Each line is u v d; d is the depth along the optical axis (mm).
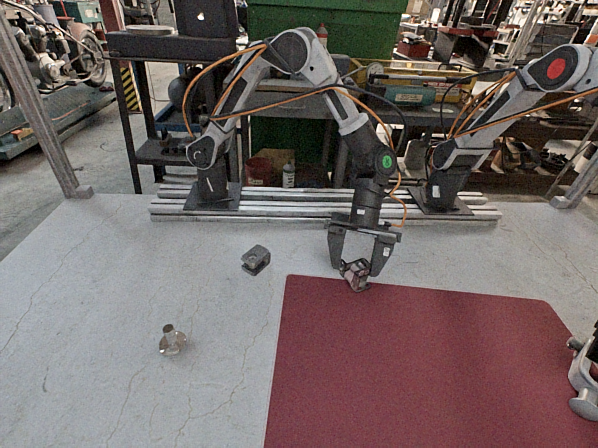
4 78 2429
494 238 736
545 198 2392
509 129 2086
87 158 2539
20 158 2476
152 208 696
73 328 484
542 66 446
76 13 5568
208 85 1570
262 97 1259
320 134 2035
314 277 597
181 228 702
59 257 607
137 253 628
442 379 446
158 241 662
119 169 2415
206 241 670
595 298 595
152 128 2052
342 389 427
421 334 506
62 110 2940
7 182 2172
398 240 567
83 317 501
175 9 1497
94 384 417
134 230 687
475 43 1918
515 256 685
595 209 2308
